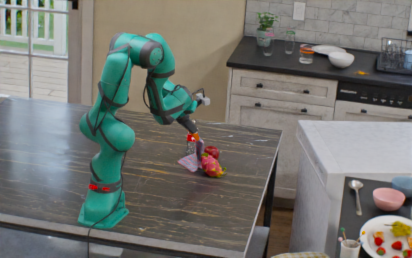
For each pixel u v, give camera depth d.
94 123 3.040
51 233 3.096
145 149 3.778
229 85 4.719
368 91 4.567
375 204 2.997
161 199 3.309
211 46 5.301
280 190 4.885
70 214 3.134
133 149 3.769
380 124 3.983
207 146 3.647
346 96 4.603
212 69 5.355
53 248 3.919
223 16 5.216
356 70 4.661
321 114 4.669
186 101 3.351
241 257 2.961
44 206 3.180
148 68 3.080
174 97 3.338
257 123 4.773
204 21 5.252
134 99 5.538
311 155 3.699
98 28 5.412
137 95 5.524
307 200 3.866
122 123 3.020
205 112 5.469
